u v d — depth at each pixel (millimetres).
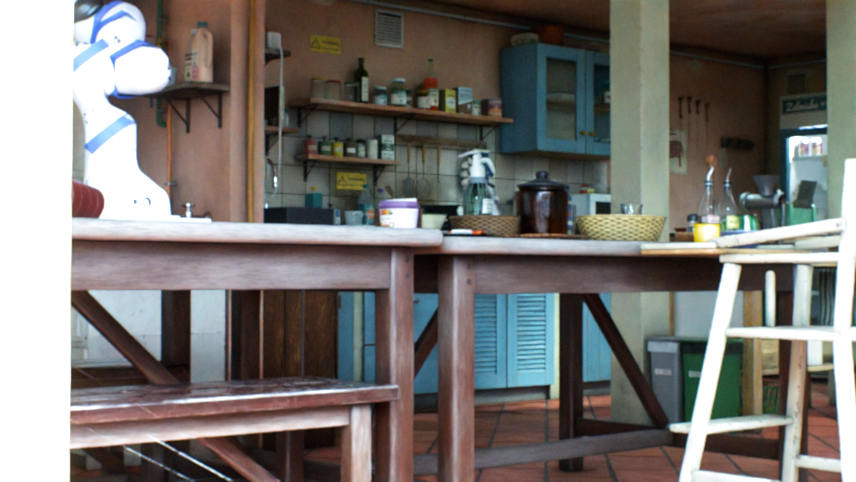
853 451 2929
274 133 6788
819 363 6296
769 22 8164
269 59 5246
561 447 3984
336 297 5364
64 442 1315
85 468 4715
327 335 5326
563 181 8242
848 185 2993
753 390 5812
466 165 7639
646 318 5848
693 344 5621
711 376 3239
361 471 2839
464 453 3108
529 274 3264
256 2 5126
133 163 2941
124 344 3080
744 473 4651
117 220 2473
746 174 9440
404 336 2961
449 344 3109
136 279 2553
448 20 7674
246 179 5084
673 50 8951
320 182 7068
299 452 3040
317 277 2823
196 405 2565
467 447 3114
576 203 7893
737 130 9383
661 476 4560
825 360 6535
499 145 7901
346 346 6438
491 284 3183
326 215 5345
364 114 7269
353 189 7203
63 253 1318
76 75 2905
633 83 5891
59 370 1313
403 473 2953
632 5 5903
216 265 2666
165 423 2559
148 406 2499
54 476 1308
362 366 6523
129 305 4772
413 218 3693
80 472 4613
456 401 3097
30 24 1300
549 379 7317
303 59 7022
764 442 4052
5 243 1280
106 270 2513
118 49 2928
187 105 5286
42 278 1304
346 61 7202
